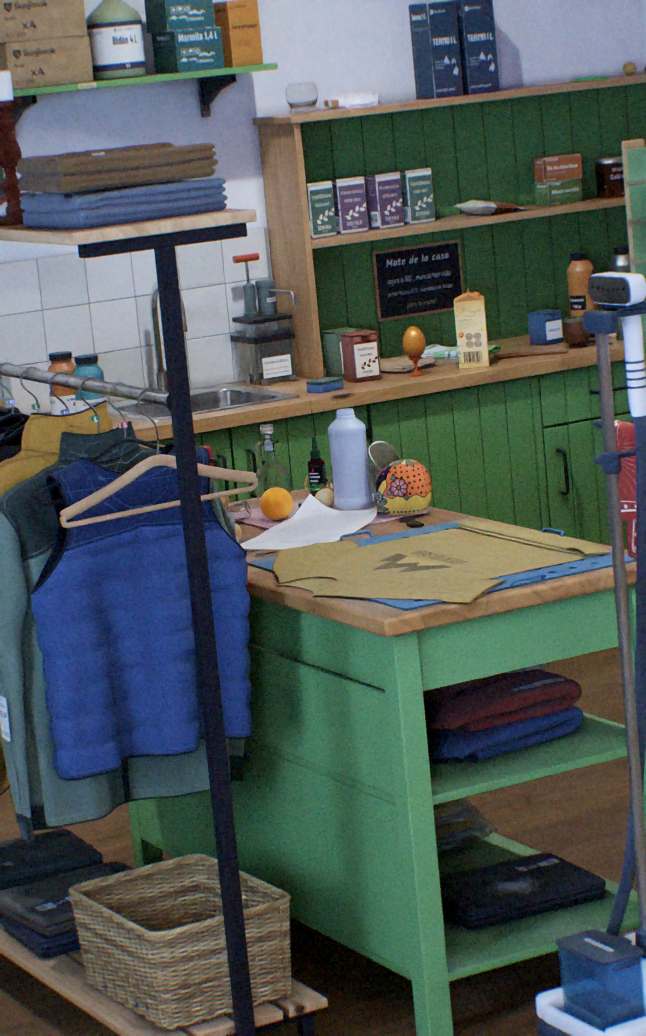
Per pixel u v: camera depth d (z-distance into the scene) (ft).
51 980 17.594
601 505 26.874
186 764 17.480
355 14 27.098
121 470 17.022
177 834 19.899
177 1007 16.453
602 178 28.147
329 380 25.533
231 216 15.751
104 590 16.547
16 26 24.566
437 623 16.464
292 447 25.139
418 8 26.943
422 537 18.549
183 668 16.808
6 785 17.433
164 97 26.203
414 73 27.199
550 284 28.496
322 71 26.991
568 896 17.853
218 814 16.176
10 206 16.533
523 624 16.917
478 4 27.108
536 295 28.428
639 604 16.104
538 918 17.725
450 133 27.713
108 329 26.151
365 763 17.033
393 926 17.063
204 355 26.674
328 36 26.980
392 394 25.509
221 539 16.917
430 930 16.775
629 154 22.450
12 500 16.670
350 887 17.512
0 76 16.368
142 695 16.788
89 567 16.427
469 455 26.077
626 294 15.528
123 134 26.040
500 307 28.232
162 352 26.453
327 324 27.275
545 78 28.247
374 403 25.512
